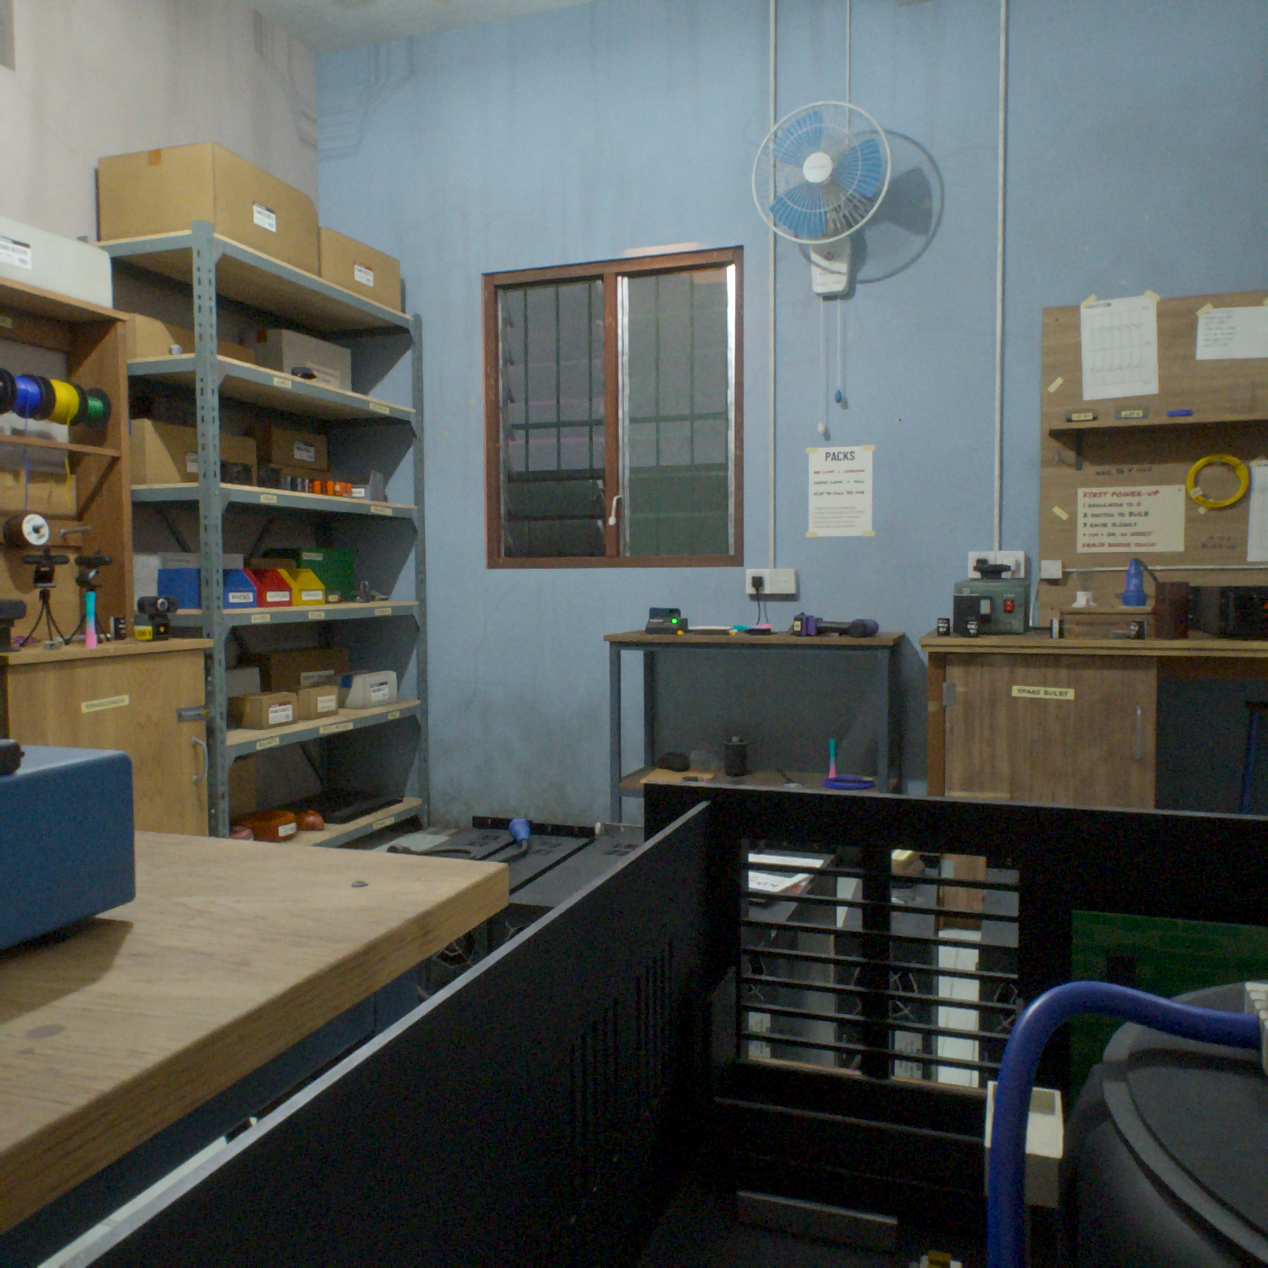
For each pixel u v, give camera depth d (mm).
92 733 2838
